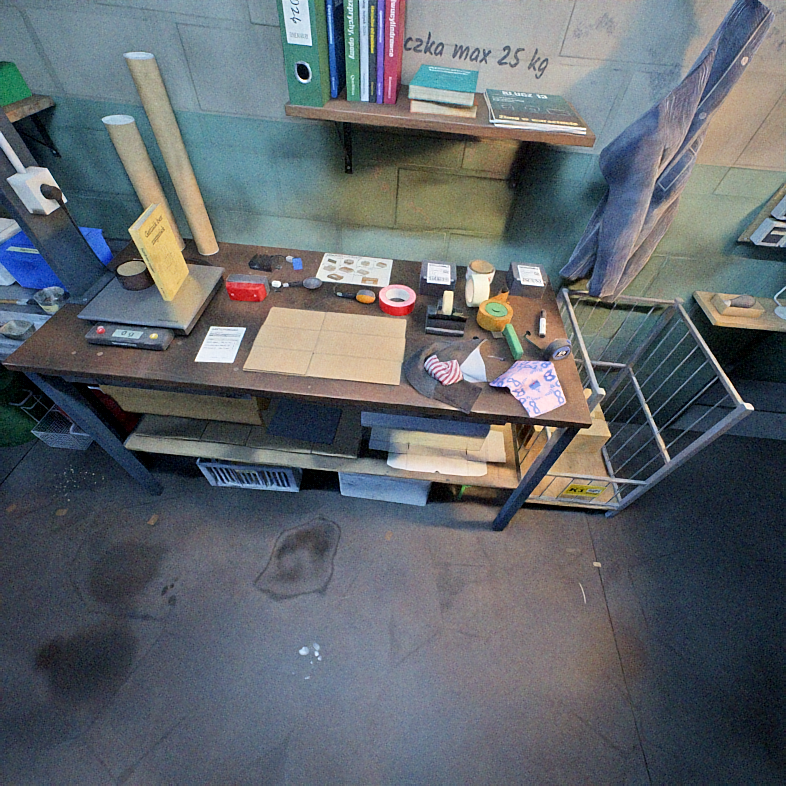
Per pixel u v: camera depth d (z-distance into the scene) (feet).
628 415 6.899
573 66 3.294
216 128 3.880
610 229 3.844
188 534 5.315
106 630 4.559
